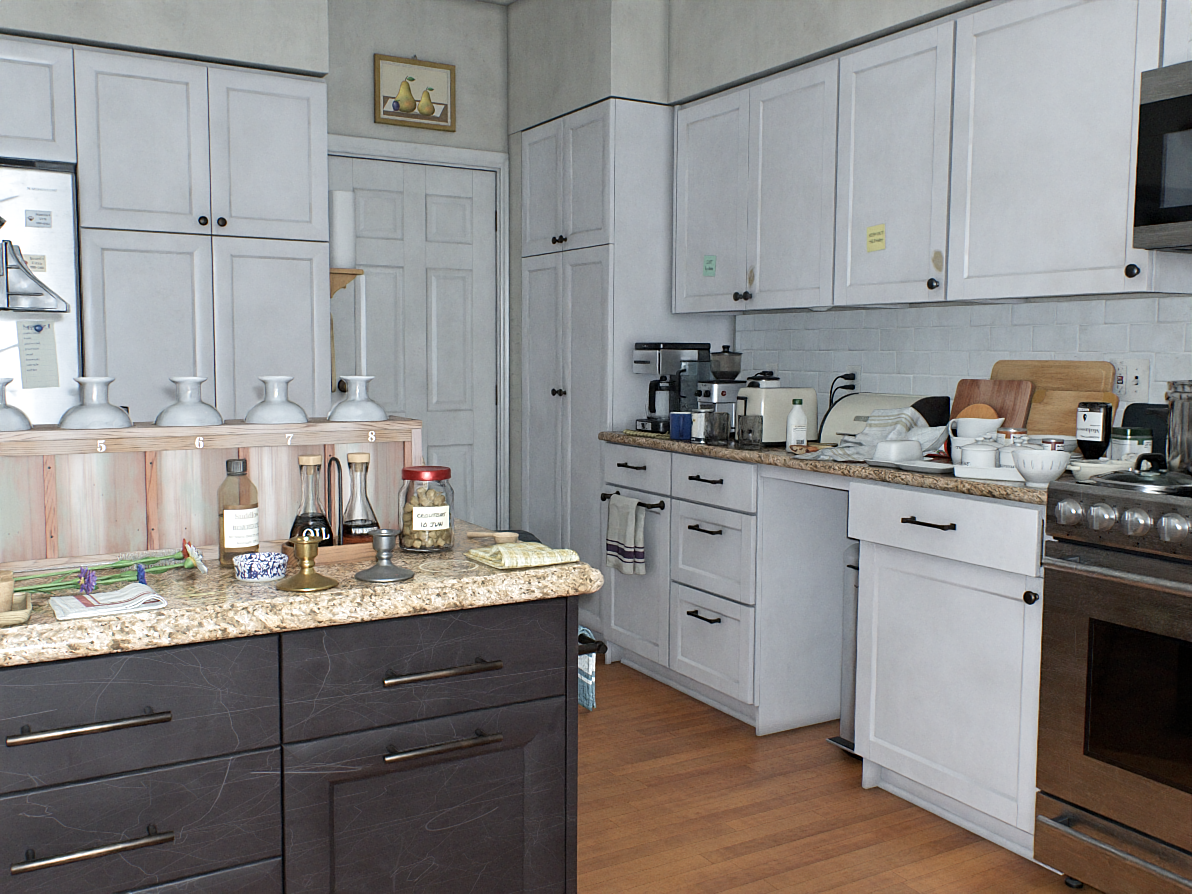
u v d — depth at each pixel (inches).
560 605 61.51
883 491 111.14
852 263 133.59
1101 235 104.47
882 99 128.34
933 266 122.16
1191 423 96.75
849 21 131.08
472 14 185.56
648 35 162.55
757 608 134.10
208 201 142.64
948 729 107.58
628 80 161.38
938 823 111.17
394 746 57.04
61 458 58.60
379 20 177.50
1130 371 115.29
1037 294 110.57
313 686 54.58
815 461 122.04
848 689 129.39
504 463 194.50
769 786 120.21
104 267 137.20
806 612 138.25
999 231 114.62
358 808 56.56
